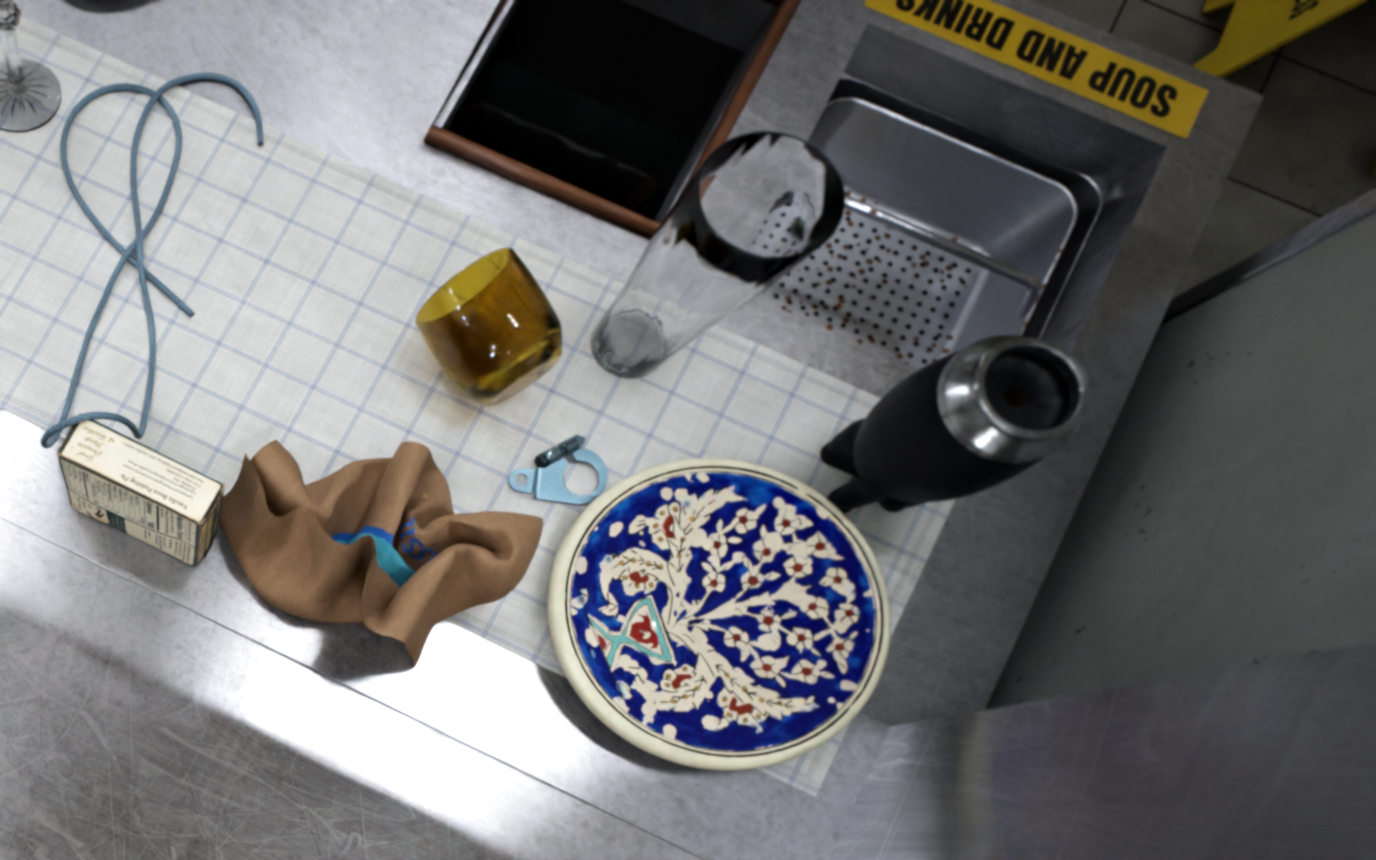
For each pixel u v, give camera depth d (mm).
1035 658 661
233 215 693
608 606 631
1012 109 717
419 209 692
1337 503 518
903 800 593
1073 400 537
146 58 712
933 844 552
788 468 663
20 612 657
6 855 636
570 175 950
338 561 580
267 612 655
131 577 660
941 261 807
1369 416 527
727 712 621
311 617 637
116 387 677
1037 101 704
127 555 662
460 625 652
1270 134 1676
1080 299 696
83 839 637
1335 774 377
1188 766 434
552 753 641
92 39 714
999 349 537
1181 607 575
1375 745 369
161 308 684
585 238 689
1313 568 512
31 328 683
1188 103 697
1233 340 643
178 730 646
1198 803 421
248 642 653
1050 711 523
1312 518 527
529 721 644
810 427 667
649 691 622
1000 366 548
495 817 635
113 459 579
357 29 713
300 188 695
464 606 631
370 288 684
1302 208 1657
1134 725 471
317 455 669
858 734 640
